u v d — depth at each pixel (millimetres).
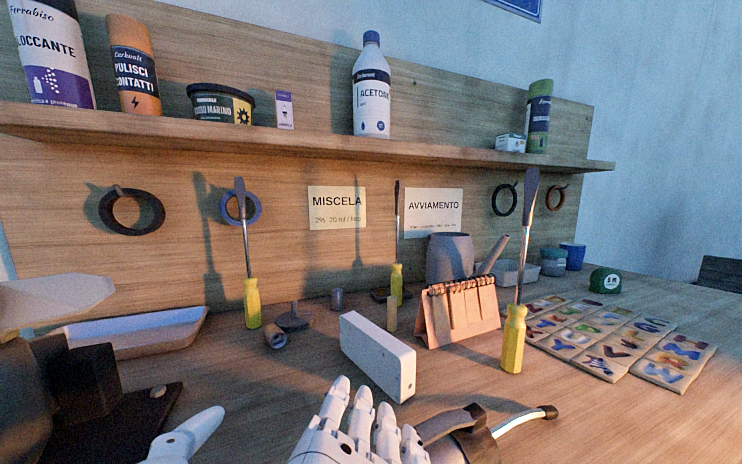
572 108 914
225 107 427
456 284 452
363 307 603
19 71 402
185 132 395
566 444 267
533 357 413
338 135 486
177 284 536
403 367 306
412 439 165
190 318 532
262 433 280
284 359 408
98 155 454
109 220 447
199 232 535
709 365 393
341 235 659
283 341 445
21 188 425
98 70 435
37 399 225
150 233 503
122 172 471
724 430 283
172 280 531
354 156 571
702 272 1333
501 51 783
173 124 387
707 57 1271
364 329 371
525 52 819
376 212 686
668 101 1203
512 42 793
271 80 537
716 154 1511
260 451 260
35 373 225
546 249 850
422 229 752
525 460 251
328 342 456
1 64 393
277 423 292
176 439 102
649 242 1379
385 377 334
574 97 946
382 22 629
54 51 353
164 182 497
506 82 811
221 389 344
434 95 691
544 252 845
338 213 644
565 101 894
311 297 657
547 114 742
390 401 324
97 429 272
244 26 503
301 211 609
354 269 691
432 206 752
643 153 1198
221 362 401
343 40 602
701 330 497
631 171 1186
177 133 391
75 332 464
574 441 270
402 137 677
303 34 568
